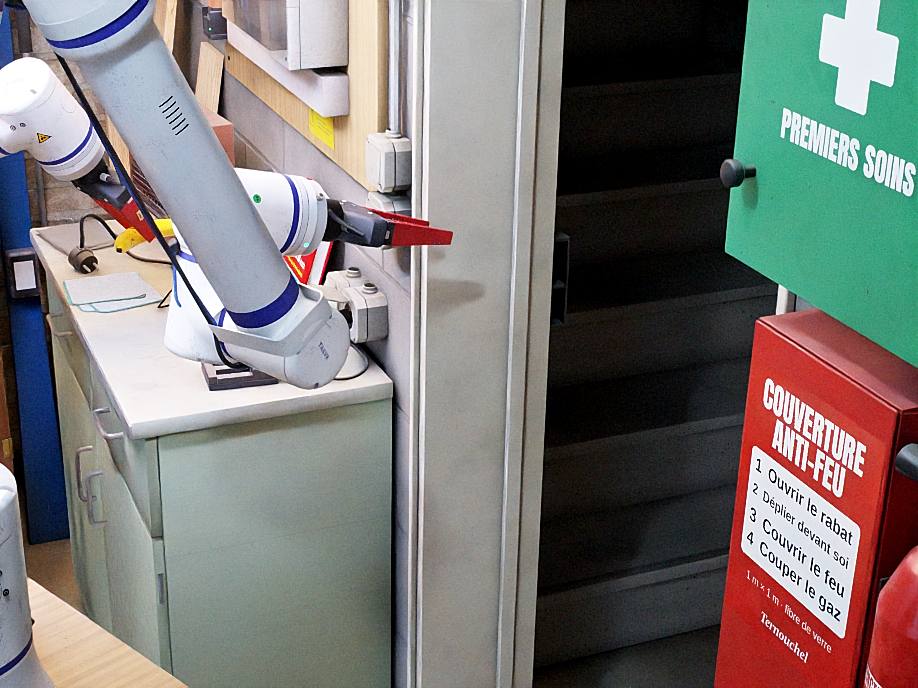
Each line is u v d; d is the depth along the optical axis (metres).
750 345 3.636
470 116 2.107
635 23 4.012
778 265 1.159
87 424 2.731
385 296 2.346
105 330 2.491
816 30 1.075
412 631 2.430
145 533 2.325
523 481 2.381
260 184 1.843
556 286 2.269
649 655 3.159
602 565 3.124
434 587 2.391
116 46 1.458
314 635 2.465
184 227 1.639
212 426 2.244
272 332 1.747
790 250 1.142
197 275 1.833
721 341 3.597
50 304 2.965
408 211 2.182
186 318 1.845
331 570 2.431
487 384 2.286
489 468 2.346
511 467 2.347
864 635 1.223
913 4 0.979
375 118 2.223
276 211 1.846
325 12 2.250
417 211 2.151
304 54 2.262
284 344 1.724
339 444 2.348
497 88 2.107
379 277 2.360
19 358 3.388
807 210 1.115
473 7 2.048
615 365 3.501
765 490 1.304
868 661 1.138
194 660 2.393
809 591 1.263
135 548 2.433
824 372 1.204
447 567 2.386
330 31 2.264
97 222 2.945
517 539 2.405
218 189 1.613
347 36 2.278
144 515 2.311
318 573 2.423
